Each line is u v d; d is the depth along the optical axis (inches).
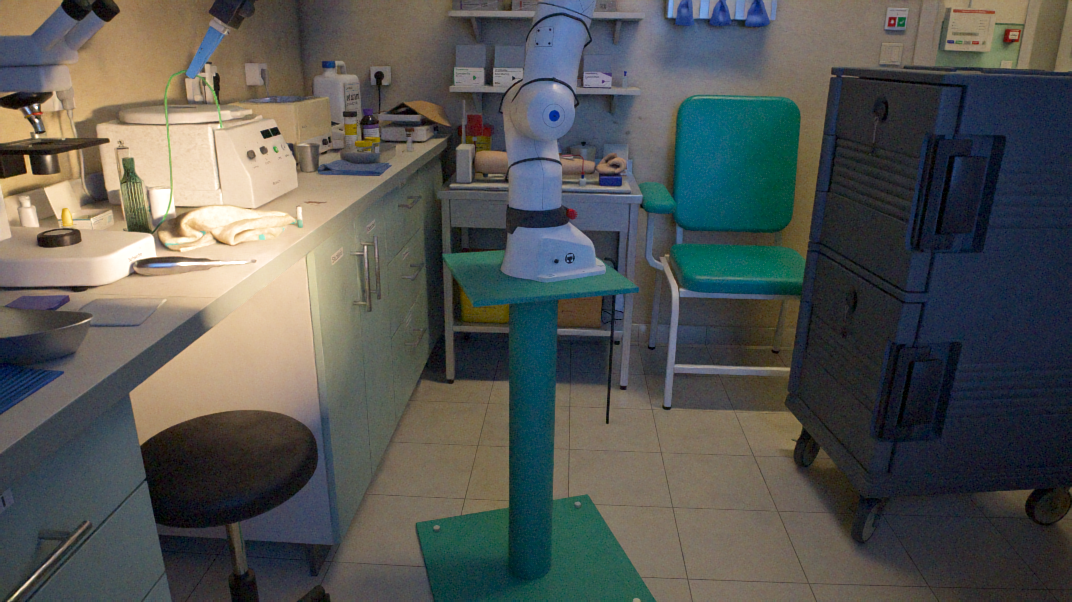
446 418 100.35
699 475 87.58
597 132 116.28
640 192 100.74
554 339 62.21
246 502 45.46
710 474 87.81
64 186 54.27
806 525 78.34
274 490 46.70
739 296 98.30
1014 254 64.87
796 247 120.64
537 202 57.13
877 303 70.03
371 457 78.44
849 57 110.38
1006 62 208.24
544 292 55.48
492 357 120.36
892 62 109.94
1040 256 65.14
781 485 85.65
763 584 69.51
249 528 68.23
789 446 94.21
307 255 58.98
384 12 112.02
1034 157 61.94
